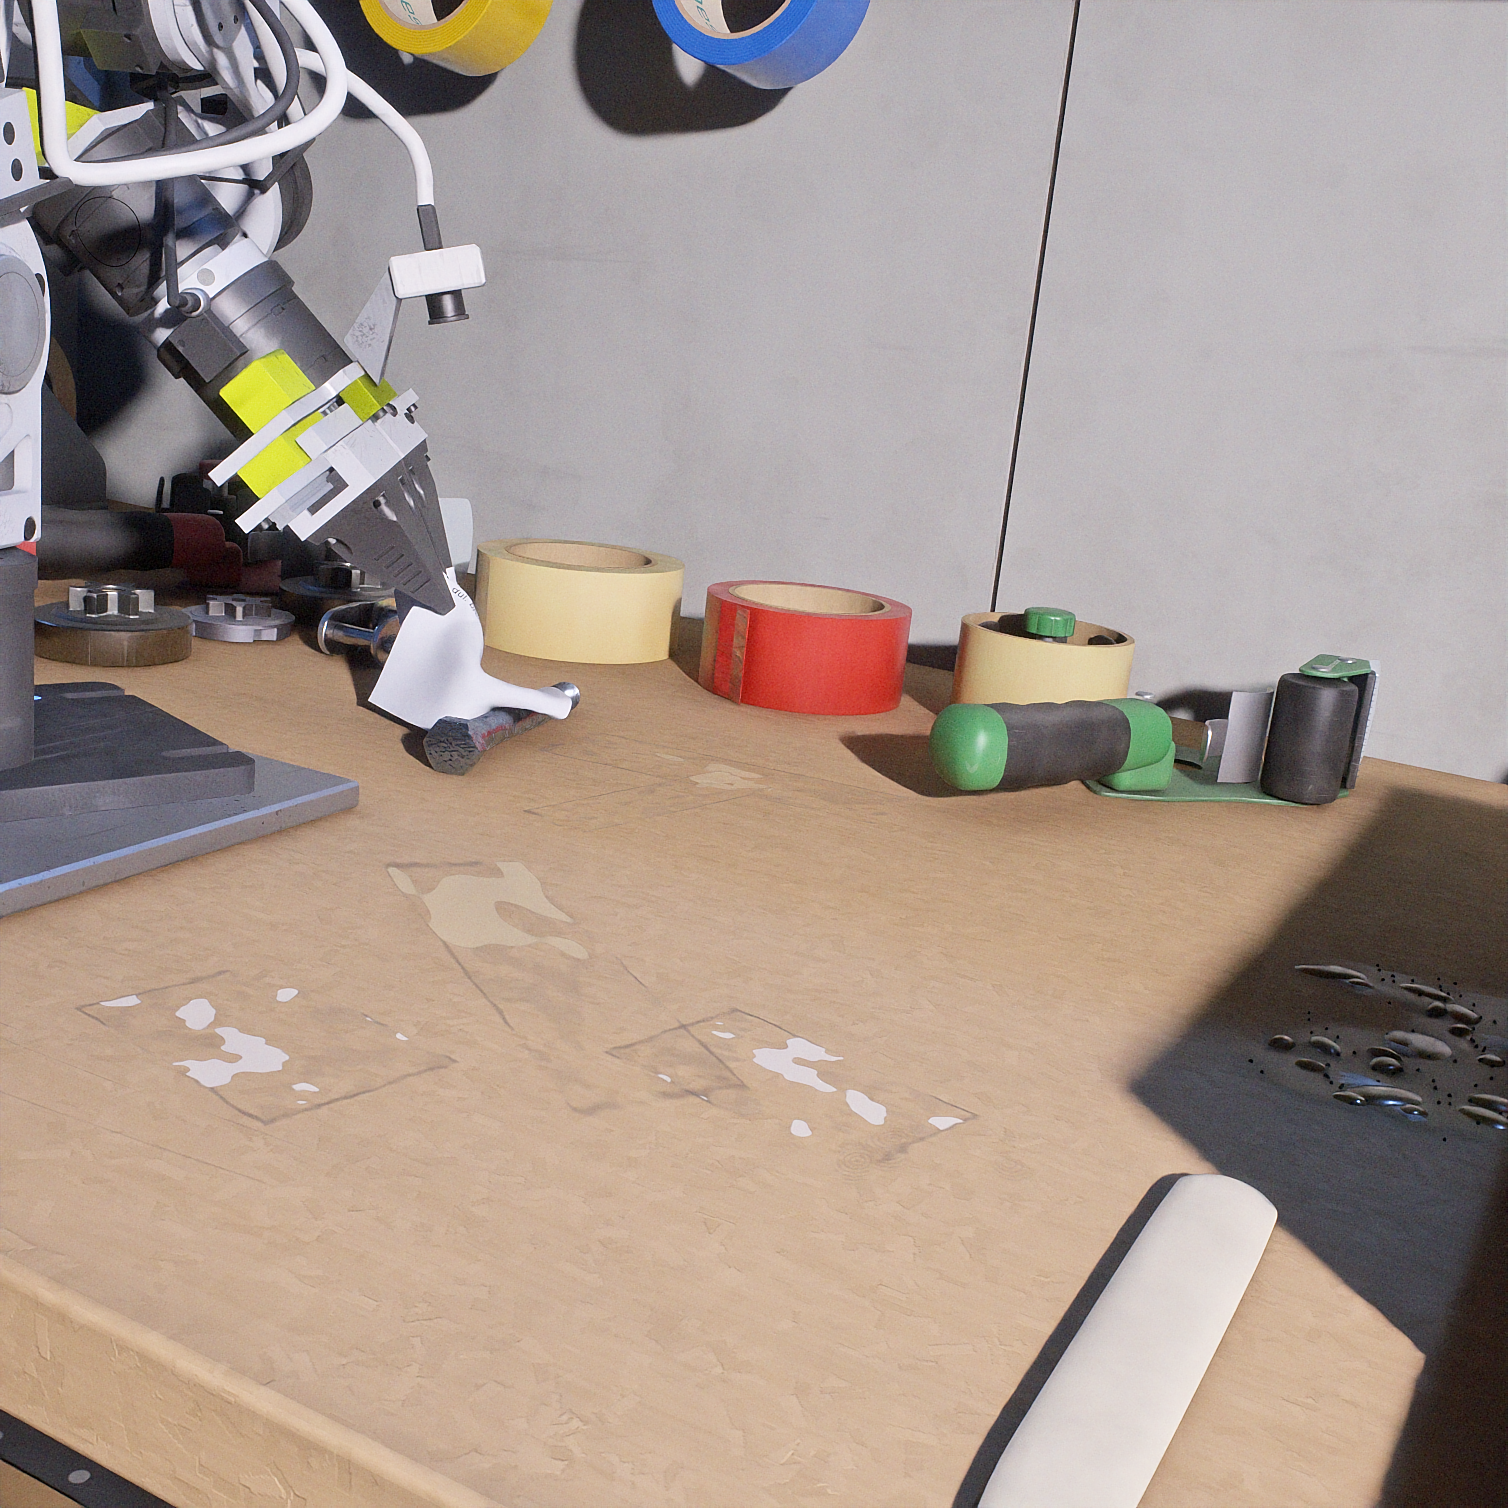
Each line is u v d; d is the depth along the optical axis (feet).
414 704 2.400
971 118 3.136
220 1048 1.387
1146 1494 0.968
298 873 1.802
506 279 3.679
